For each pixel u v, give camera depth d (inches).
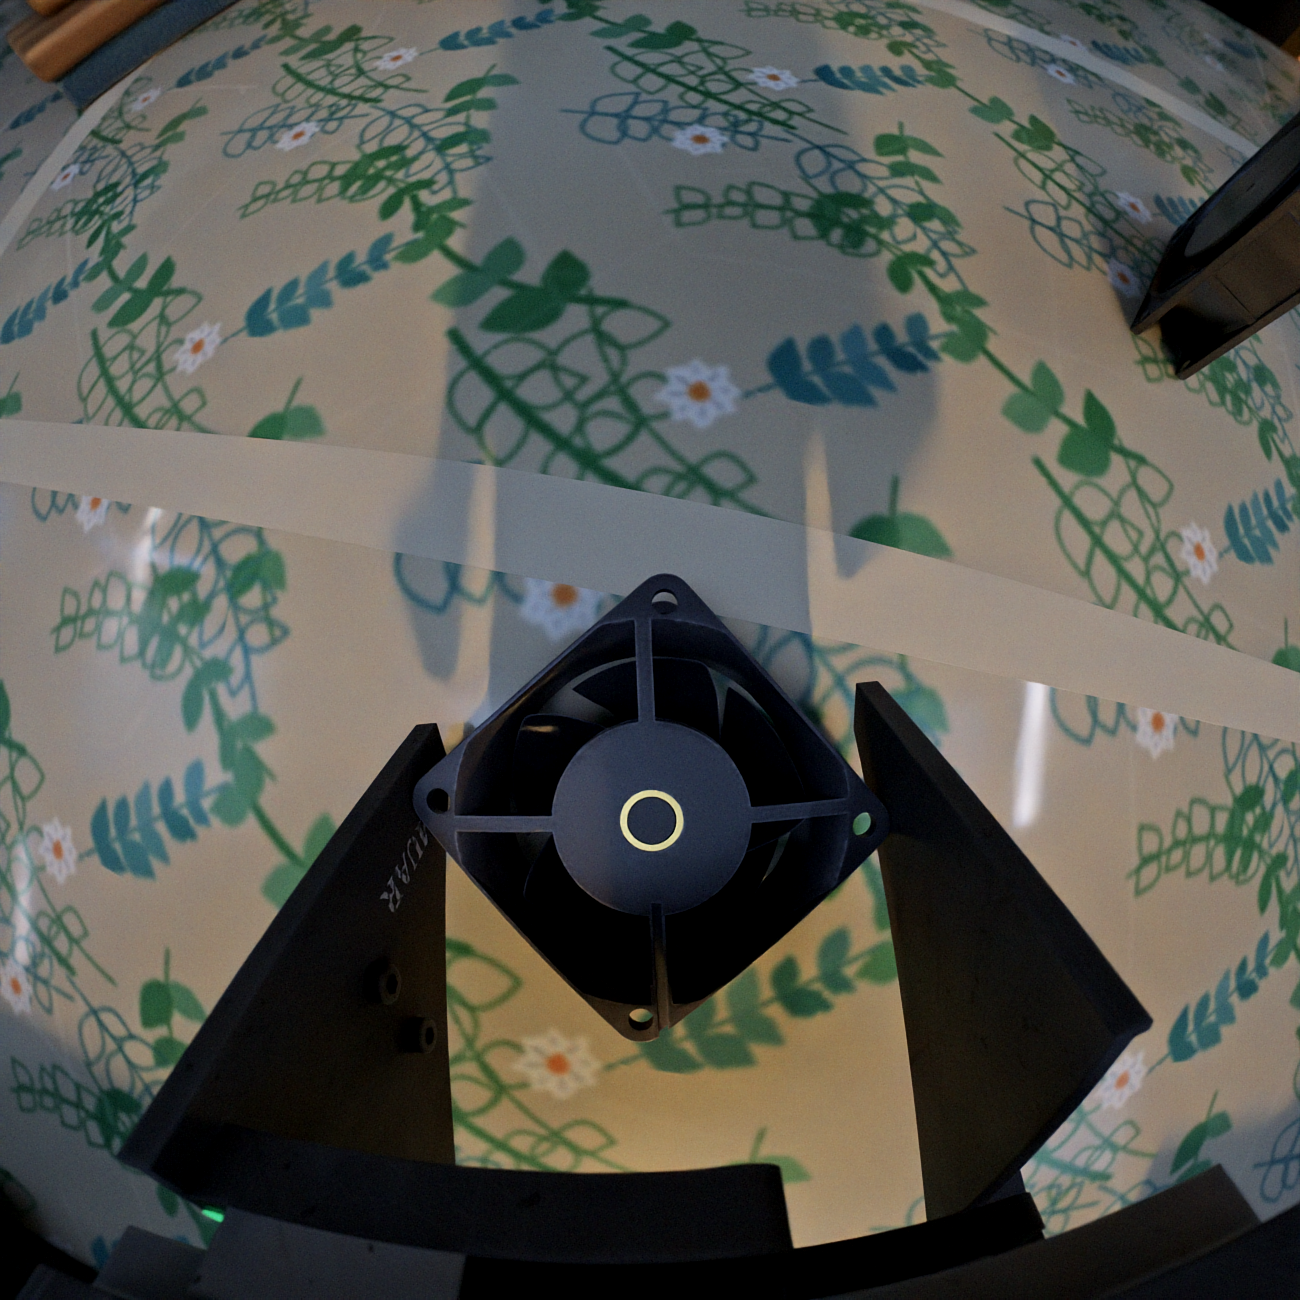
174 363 4.69
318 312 4.80
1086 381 5.00
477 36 5.73
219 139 5.34
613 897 3.16
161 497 4.43
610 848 3.20
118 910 3.78
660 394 4.72
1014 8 6.66
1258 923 4.13
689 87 5.53
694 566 4.49
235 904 3.90
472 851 3.23
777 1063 3.89
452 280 4.88
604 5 5.93
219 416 4.59
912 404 4.82
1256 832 4.29
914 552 4.59
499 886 3.29
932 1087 2.46
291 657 4.26
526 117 5.35
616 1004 3.05
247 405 4.62
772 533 4.55
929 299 5.04
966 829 2.29
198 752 4.09
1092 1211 3.58
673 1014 3.05
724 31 5.85
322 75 5.58
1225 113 6.68
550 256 4.95
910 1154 3.74
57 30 4.38
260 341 4.74
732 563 4.50
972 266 5.17
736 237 5.06
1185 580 4.69
